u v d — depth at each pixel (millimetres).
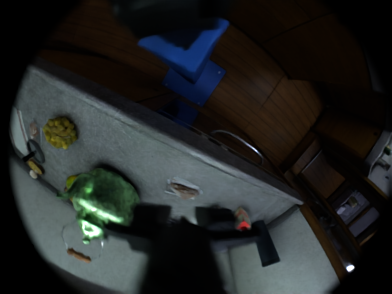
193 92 1004
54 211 276
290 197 378
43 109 162
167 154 267
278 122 1202
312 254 267
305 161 1322
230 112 1130
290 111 1134
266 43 670
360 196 1516
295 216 441
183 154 269
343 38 182
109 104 182
